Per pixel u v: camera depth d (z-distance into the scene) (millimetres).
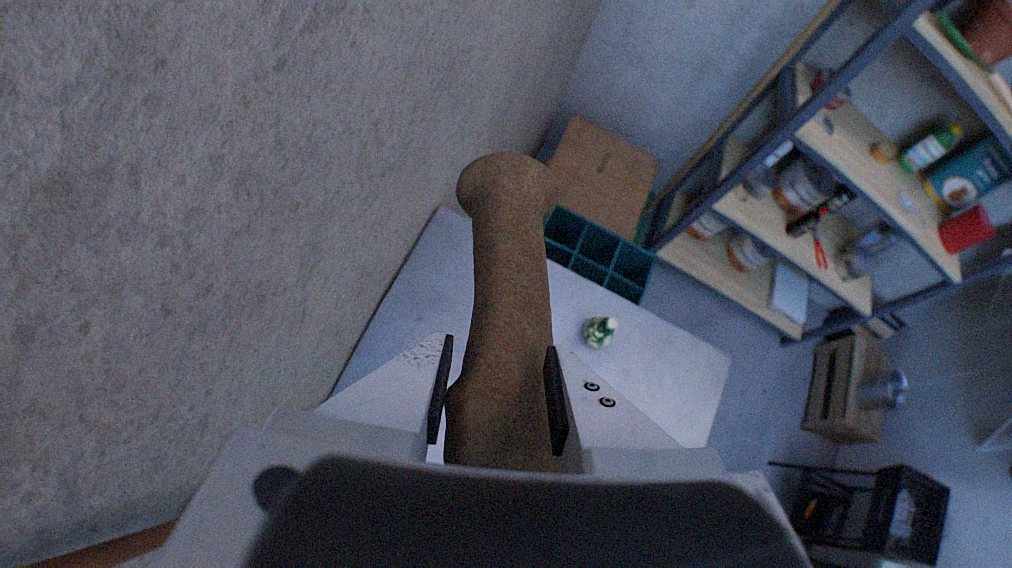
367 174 293
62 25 53
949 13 519
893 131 866
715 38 975
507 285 125
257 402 271
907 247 1153
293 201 214
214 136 131
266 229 200
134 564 151
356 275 375
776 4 789
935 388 1122
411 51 251
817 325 1695
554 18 606
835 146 790
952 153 777
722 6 878
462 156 540
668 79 1184
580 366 101
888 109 825
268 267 218
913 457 1089
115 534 133
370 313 480
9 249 62
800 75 862
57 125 65
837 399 1364
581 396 88
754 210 1154
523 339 119
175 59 94
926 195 852
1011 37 377
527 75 659
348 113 223
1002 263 642
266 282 223
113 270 105
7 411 69
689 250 1513
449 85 355
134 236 111
